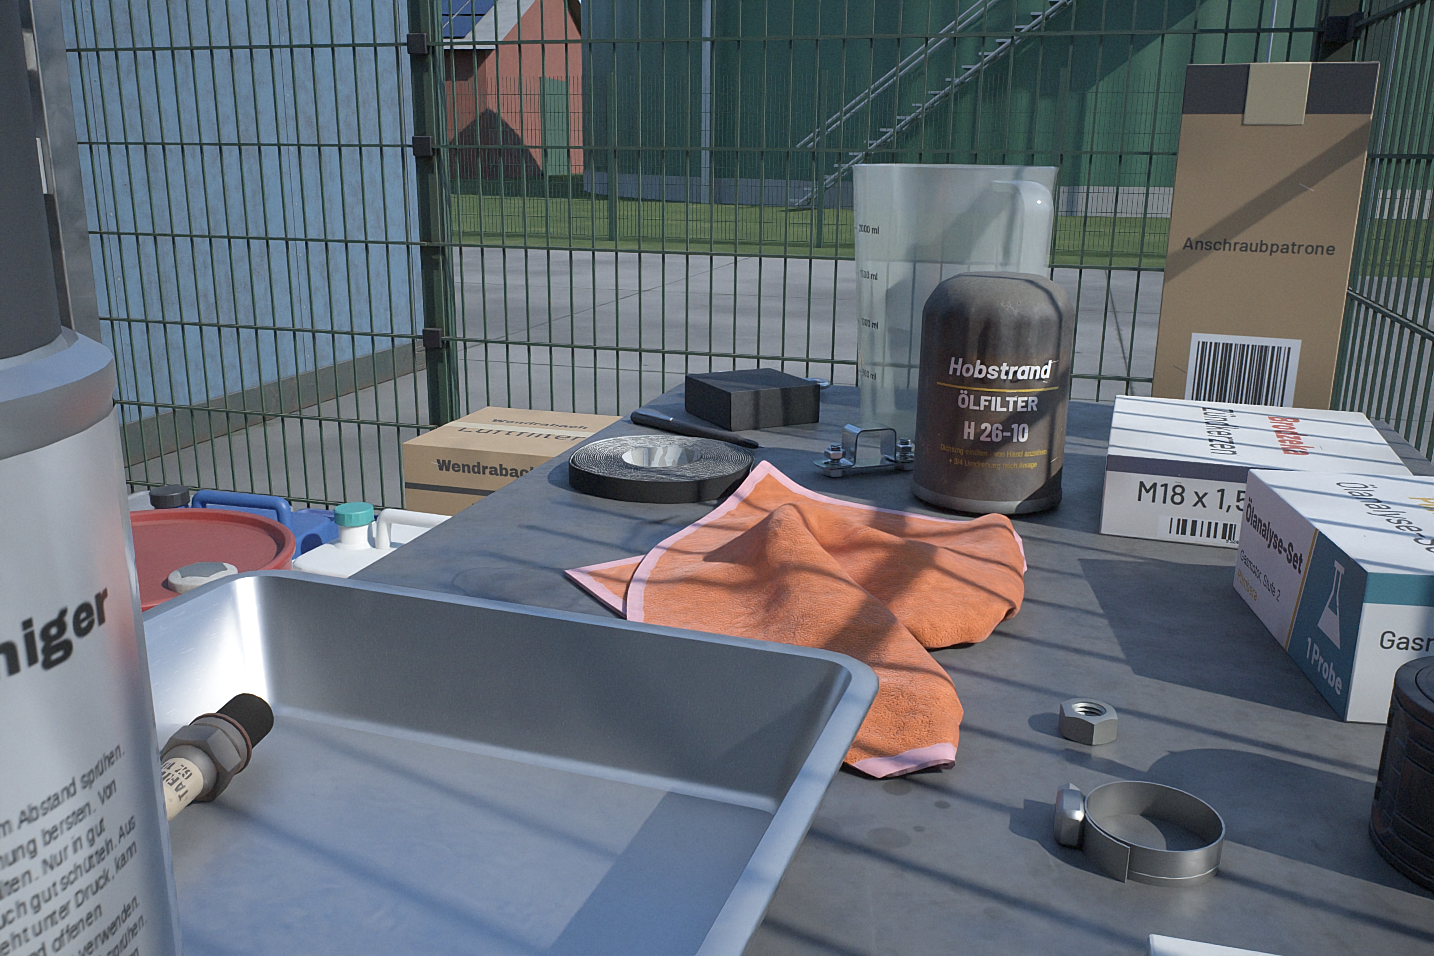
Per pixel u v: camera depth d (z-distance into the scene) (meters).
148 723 0.130
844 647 0.484
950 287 0.704
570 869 0.359
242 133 4.504
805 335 7.116
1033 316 0.681
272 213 4.712
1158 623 0.556
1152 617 0.563
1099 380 2.206
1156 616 0.564
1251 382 0.851
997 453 0.700
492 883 0.352
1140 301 8.895
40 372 0.109
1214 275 0.844
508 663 0.429
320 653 0.454
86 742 0.115
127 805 0.122
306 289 4.965
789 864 0.281
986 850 0.374
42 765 0.110
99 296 3.904
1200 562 0.639
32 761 0.109
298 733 0.440
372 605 0.448
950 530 0.654
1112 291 9.515
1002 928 0.337
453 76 2.421
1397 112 1.627
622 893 0.348
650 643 0.412
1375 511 0.518
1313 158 0.802
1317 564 0.493
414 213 5.716
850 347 6.700
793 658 0.395
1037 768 0.424
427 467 2.106
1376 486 0.557
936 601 0.529
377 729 0.442
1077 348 6.742
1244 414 0.775
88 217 3.833
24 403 0.104
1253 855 0.373
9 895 0.108
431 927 0.332
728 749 0.401
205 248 4.364
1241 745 0.442
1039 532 0.687
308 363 5.016
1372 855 0.373
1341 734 0.451
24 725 0.107
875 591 0.543
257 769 0.414
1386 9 1.700
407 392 5.367
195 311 4.342
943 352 0.704
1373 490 0.551
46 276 0.117
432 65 2.441
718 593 0.558
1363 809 0.399
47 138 2.614
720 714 0.402
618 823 0.384
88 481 0.114
